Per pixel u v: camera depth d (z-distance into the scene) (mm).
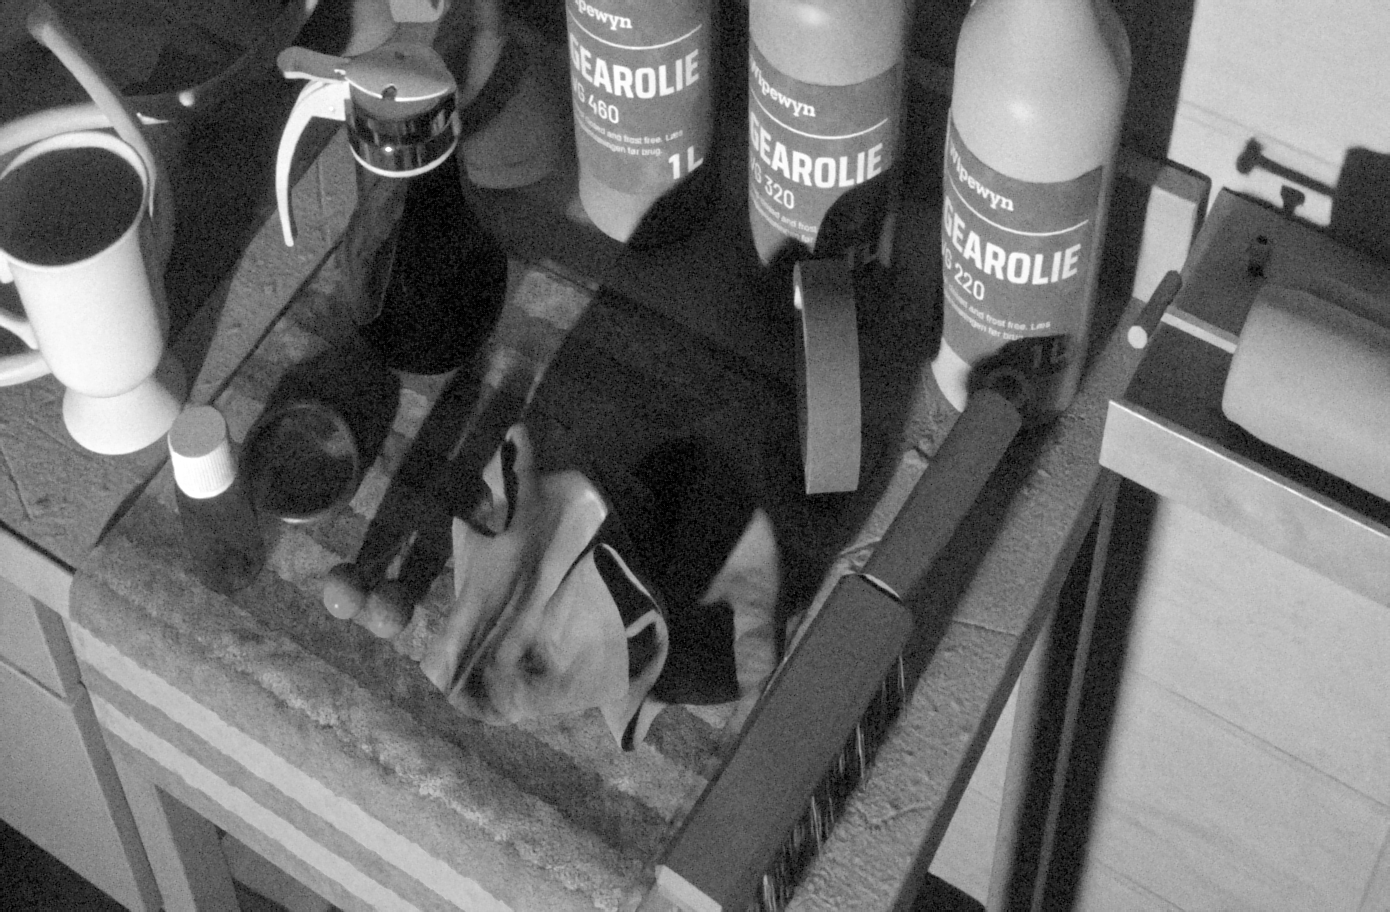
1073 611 1247
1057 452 1061
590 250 1146
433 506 1042
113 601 1013
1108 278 1121
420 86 986
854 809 947
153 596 1013
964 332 1034
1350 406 918
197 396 1092
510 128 1161
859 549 1028
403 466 1057
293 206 1169
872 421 1074
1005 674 988
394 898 1002
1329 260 1038
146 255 1011
